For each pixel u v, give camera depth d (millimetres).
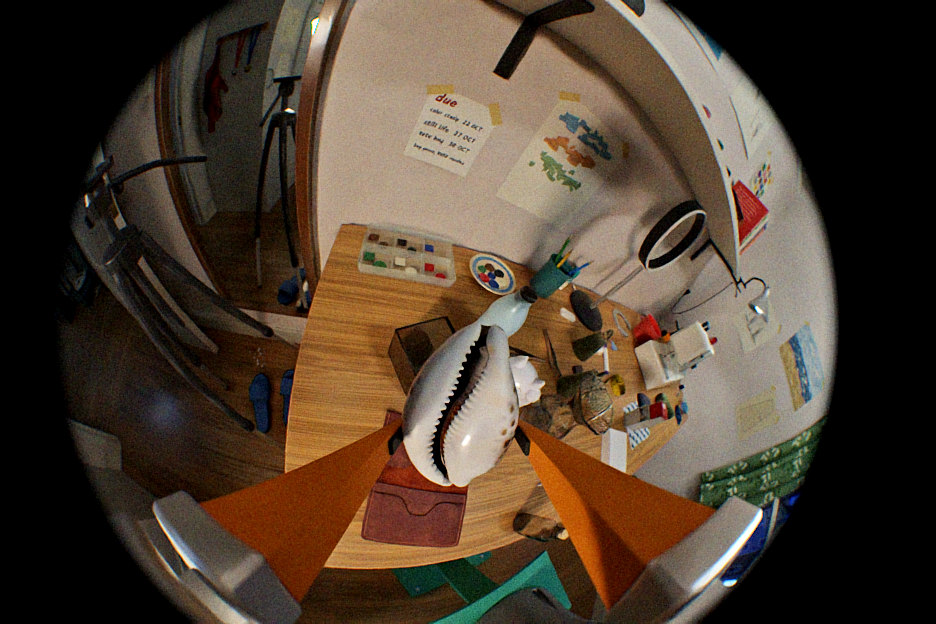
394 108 258
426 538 215
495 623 164
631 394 530
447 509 247
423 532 219
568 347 505
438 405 91
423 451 92
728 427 427
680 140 159
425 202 443
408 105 256
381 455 77
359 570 530
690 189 299
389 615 402
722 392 527
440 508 245
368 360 324
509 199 437
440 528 228
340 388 288
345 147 309
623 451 378
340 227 436
